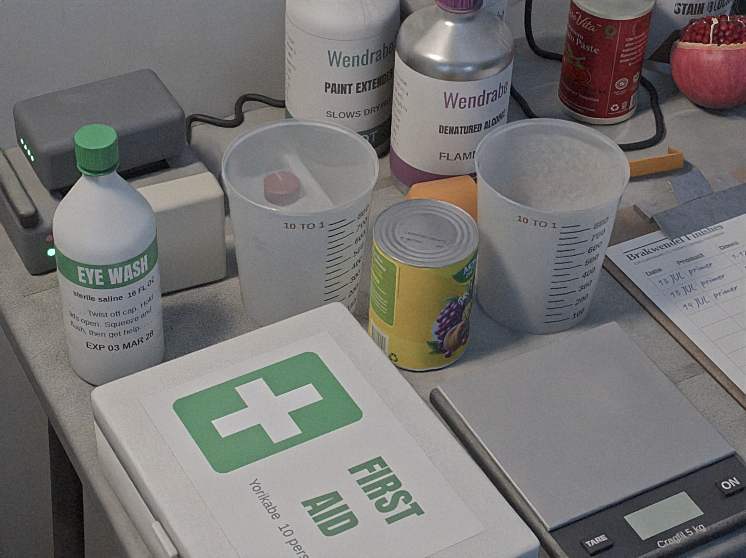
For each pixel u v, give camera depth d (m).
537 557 0.942
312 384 1.026
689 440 1.077
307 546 0.924
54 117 1.191
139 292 1.070
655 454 1.066
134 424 0.994
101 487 1.053
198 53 1.393
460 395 1.103
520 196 1.207
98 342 1.088
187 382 1.024
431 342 1.125
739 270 1.237
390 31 1.261
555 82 1.440
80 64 1.339
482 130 1.243
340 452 0.982
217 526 0.934
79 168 1.022
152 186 1.157
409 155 1.268
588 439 1.075
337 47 1.248
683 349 1.174
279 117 1.383
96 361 1.102
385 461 0.977
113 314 1.071
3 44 1.290
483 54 1.203
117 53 1.351
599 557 1.003
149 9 1.339
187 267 1.188
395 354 1.138
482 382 1.113
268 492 0.955
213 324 1.177
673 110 1.412
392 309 1.112
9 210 1.201
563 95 1.394
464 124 1.232
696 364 1.162
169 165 1.242
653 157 1.320
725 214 1.289
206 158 1.333
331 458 0.978
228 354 1.045
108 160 1.014
